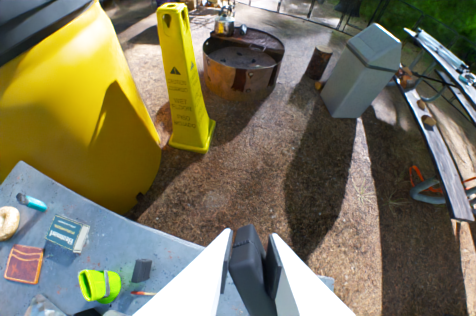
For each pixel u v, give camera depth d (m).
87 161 0.593
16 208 0.292
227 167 1.251
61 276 0.242
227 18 1.480
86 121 0.529
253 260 0.070
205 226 1.016
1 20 0.211
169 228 0.987
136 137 0.857
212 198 1.118
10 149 0.340
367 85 1.273
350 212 1.117
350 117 1.629
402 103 1.963
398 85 1.399
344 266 0.915
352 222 1.077
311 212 1.108
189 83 0.872
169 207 1.058
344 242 1.000
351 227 1.057
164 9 0.587
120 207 0.925
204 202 1.098
